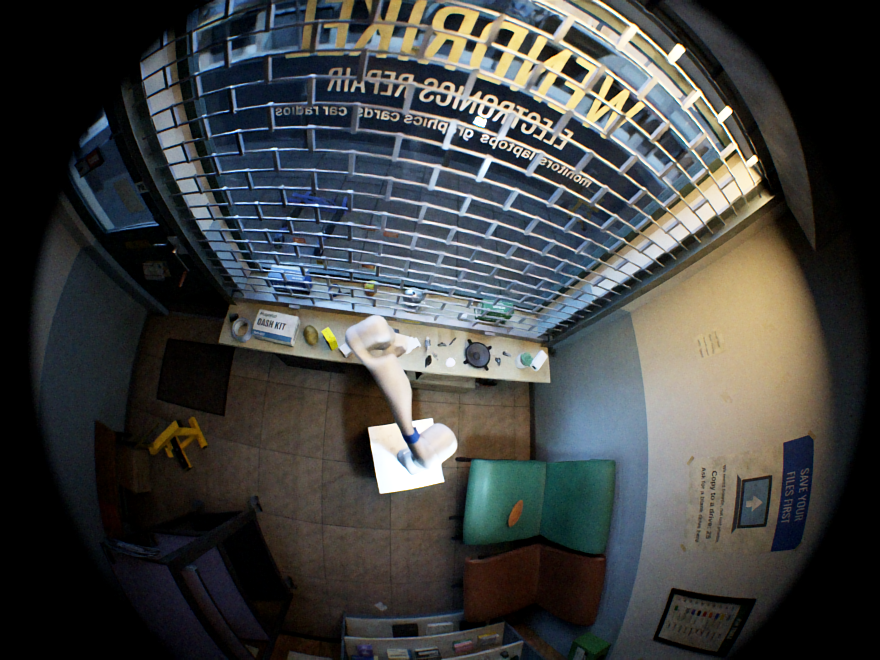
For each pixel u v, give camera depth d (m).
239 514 0.928
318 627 0.936
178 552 0.340
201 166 0.474
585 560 0.918
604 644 0.567
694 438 0.719
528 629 1.153
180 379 1.223
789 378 0.335
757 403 0.463
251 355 1.495
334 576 1.173
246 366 1.460
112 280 0.673
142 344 1.115
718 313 0.679
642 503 0.873
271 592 0.845
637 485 0.939
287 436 1.423
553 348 1.760
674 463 0.781
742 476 0.443
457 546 1.493
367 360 0.564
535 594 1.080
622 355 1.212
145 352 1.125
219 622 0.268
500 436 1.858
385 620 1.058
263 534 1.125
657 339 1.000
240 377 1.423
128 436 0.830
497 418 1.897
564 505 1.165
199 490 1.043
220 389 1.338
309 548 1.202
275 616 0.857
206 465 1.134
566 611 0.839
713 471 0.581
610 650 0.519
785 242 0.319
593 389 1.392
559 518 1.156
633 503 0.923
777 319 0.401
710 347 0.711
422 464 0.585
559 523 1.140
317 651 0.706
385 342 0.591
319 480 1.398
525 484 1.313
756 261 0.476
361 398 1.660
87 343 0.470
